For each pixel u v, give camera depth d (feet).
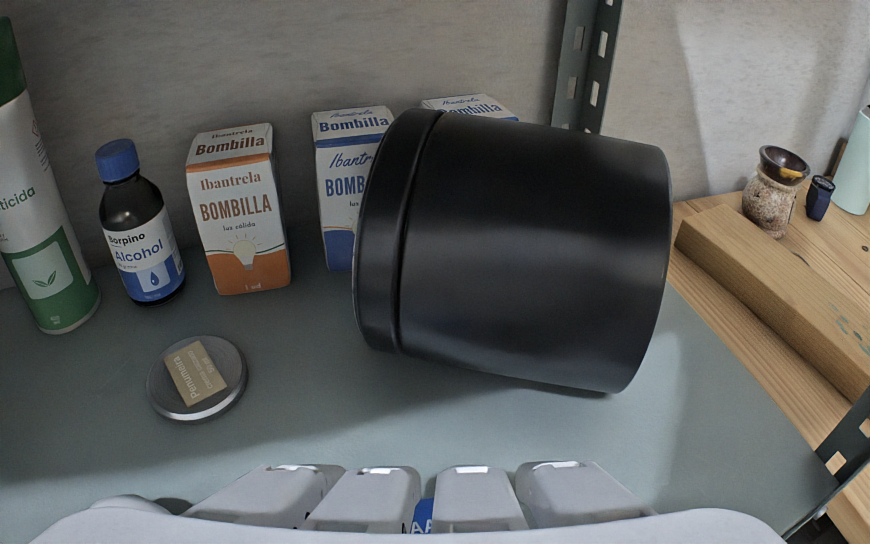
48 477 0.809
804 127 2.240
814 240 1.981
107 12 0.997
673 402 1.075
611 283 0.797
